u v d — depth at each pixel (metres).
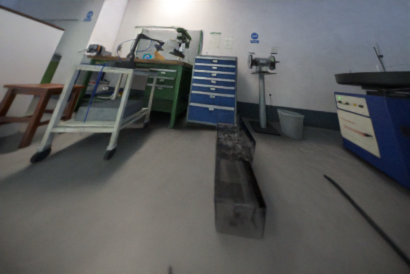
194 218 0.425
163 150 0.794
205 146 0.885
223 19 2.204
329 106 1.589
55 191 0.474
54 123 0.657
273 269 0.324
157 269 0.306
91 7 2.221
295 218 0.454
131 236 0.364
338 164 0.811
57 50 2.607
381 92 0.774
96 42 2.110
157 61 1.312
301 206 0.502
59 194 0.465
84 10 2.227
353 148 0.960
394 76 0.737
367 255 0.368
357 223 0.456
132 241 0.353
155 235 0.371
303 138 1.177
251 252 0.352
